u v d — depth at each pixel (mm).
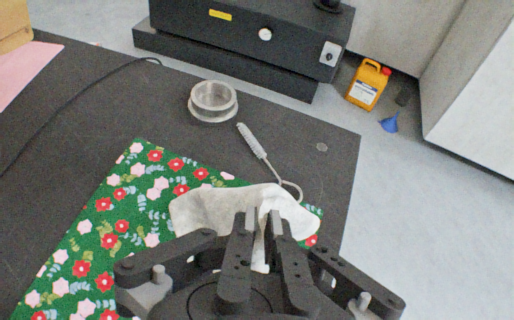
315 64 1514
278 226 178
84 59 462
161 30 1694
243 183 364
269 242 170
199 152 385
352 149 429
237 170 377
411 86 2023
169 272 129
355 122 1684
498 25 996
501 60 1027
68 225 299
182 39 1681
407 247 1258
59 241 286
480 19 1164
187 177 357
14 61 438
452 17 1474
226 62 1681
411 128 1742
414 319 1063
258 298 113
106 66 458
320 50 1444
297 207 228
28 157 338
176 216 312
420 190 1465
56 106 394
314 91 1631
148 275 118
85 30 1864
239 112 437
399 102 1840
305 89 1642
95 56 470
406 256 1231
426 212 1388
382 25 1681
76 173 338
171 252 132
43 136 360
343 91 1837
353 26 1756
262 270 211
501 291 1171
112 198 325
